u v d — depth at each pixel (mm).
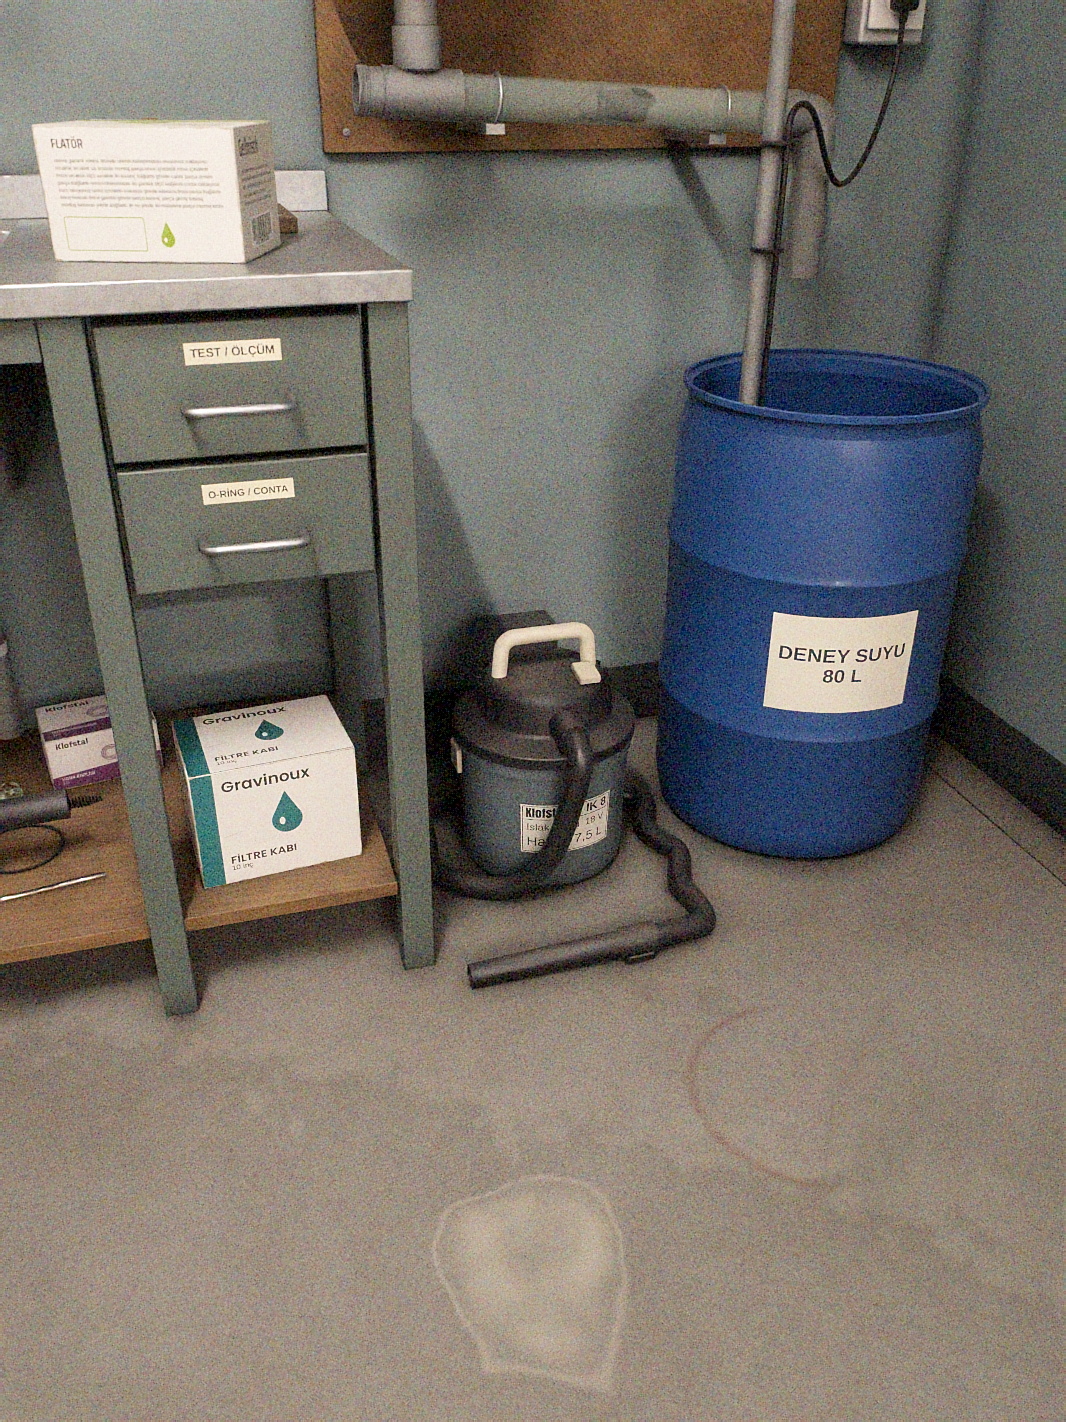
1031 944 1581
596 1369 1061
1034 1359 1071
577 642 2020
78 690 1804
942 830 1818
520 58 1561
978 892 1680
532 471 1853
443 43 1527
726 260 1787
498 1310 1112
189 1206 1212
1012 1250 1170
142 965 1538
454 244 1663
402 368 1173
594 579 1974
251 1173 1249
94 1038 1422
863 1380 1053
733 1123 1310
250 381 1141
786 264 1635
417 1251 1167
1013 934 1599
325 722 1495
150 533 1181
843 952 1565
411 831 1432
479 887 1646
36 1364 1064
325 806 1463
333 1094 1345
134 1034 1428
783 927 1610
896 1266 1154
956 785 1932
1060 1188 1235
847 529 1482
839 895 1673
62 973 1524
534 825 1619
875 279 1871
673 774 1800
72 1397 1038
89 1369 1060
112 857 1510
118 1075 1370
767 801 1689
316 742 1450
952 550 1565
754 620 1576
